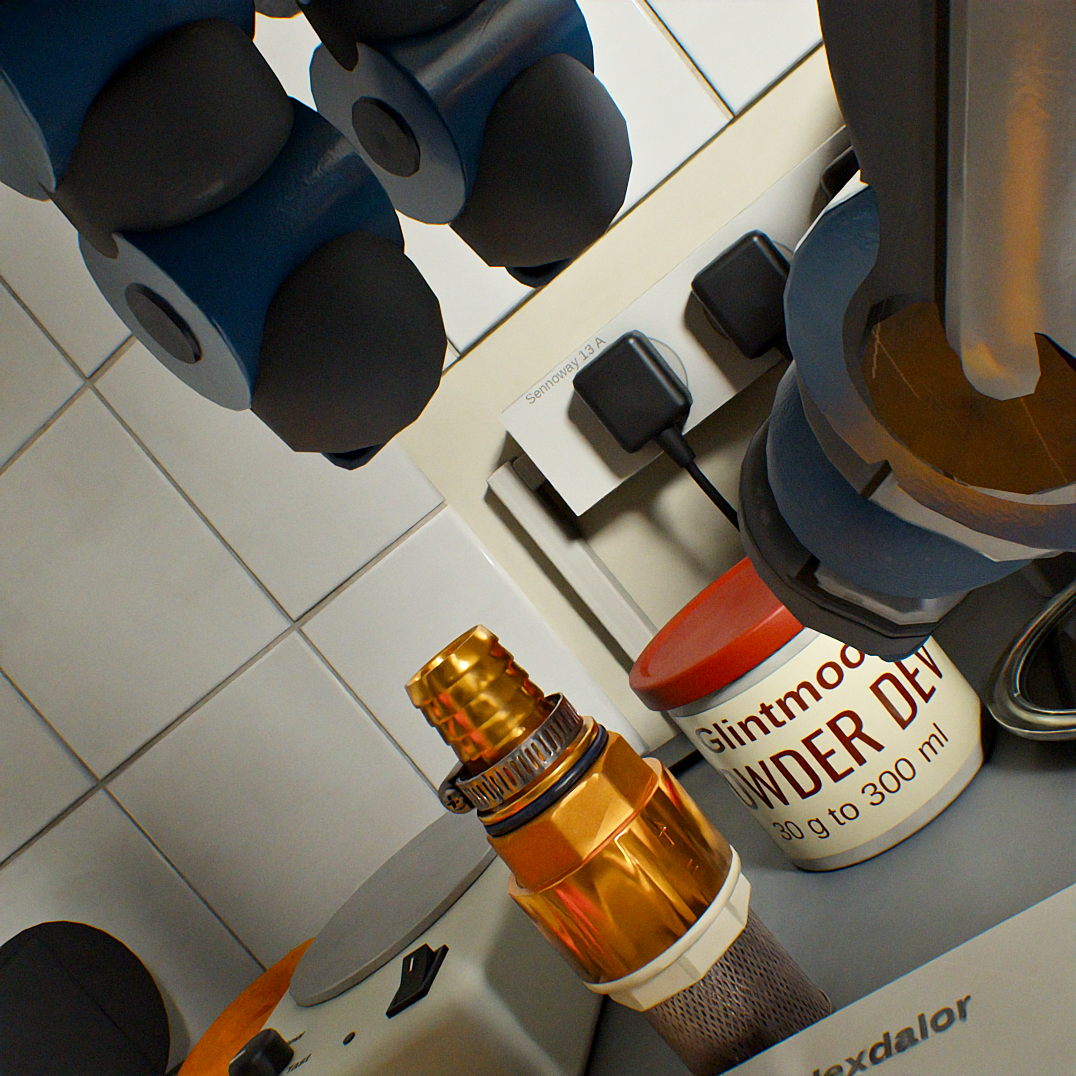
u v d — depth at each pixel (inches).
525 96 4.43
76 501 22.70
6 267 21.65
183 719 23.65
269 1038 13.99
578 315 19.98
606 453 19.06
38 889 25.51
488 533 21.38
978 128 2.02
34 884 25.50
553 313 20.05
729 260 17.07
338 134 4.10
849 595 3.72
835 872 13.13
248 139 3.82
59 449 22.47
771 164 18.70
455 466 21.16
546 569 21.35
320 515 21.72
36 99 3.47
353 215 4.12
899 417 2.70
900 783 12.51
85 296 21.49
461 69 4.34
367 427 4.21
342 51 4.35
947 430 2.63
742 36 18.08
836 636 3.95
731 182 18.90
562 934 10.12
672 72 18.43
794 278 2.67
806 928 12.54
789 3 17.83
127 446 22.16
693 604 15.18
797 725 12.49
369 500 21.44
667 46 18.35
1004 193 2.08
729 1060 11.38
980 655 15.34
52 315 21.72
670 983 10.06
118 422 22.12
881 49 2.07
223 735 23.47
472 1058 12.26
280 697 22.97
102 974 21.90
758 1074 9.62
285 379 4.04
